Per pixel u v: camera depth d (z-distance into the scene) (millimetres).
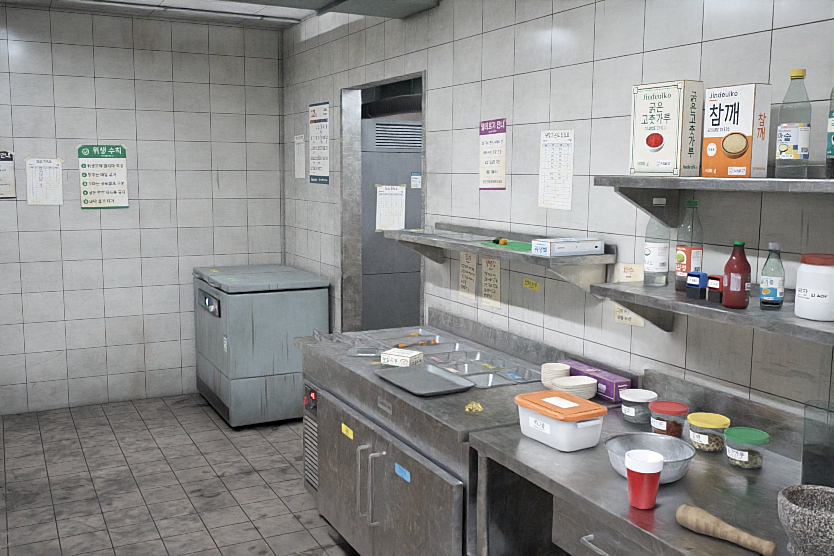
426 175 4031
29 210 5260
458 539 2480
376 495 2962
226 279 5124
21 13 5107
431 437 2652
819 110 2102
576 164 2990
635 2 2675
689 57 2482
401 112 6344
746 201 2322
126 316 5615
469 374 3065
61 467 4417
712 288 2198
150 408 5513
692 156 2325
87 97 5339
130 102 5464
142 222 5590
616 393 2718
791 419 2189
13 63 5120
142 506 3916
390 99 6453
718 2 2373
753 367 2330
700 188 2093
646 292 2344
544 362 3193
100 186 5437
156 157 5582
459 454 2493
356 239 5087
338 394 3375
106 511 3856
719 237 2415
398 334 3890
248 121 5843
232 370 4951
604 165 2853
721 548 1670
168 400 5706
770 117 2236
